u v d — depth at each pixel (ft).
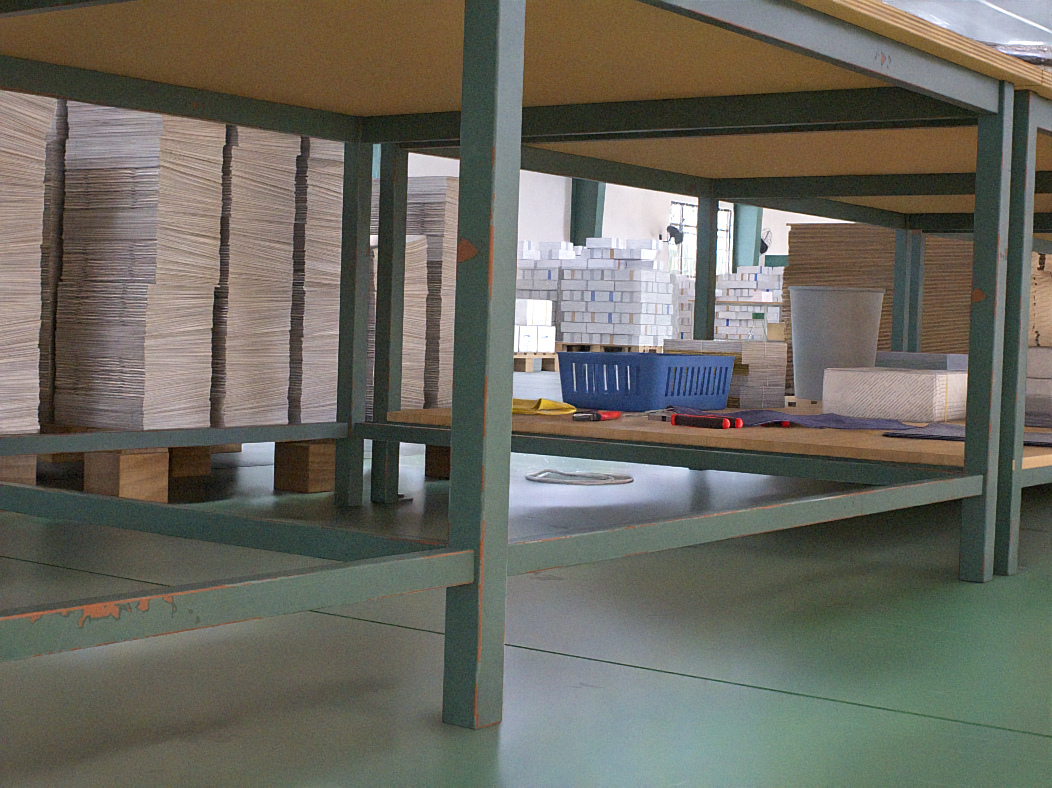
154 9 6.927
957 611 7.281
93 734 4.687
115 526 5.834
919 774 4.554
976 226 8.126
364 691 5.355
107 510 5.856
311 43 7.685
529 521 10.075
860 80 8.244
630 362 11.666
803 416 11.670
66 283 10.363
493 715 4.954
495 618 4.938
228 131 10.529
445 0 6.541
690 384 12.703
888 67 7.010
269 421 10.864
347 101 9.734
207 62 8.369
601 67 8.125
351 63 8.259
